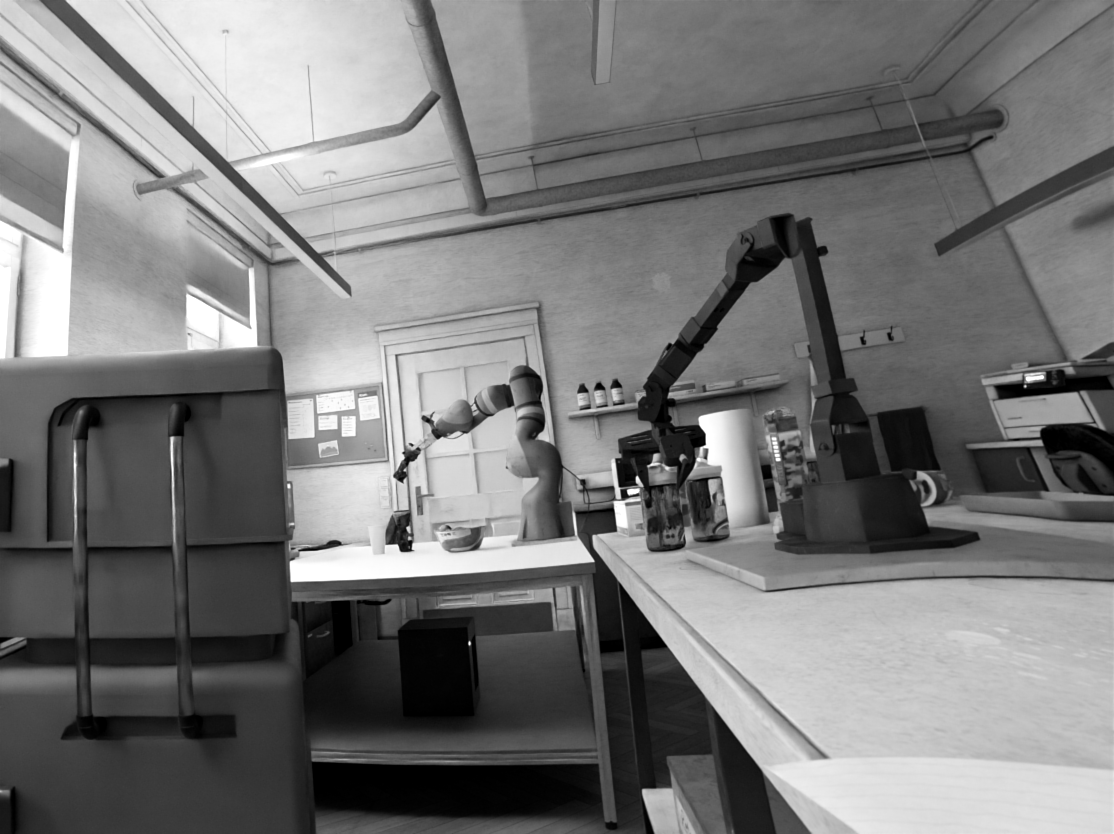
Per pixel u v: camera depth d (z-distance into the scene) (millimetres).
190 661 1087
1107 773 250
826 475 776
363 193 5400
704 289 4589
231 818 1053
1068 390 3500
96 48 2190
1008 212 3104
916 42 3636
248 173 4970
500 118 4424
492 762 1827
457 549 2858
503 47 3699
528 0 3324
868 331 4127
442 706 2233
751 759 618
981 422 3767
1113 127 3271
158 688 1122
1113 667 357
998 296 3910
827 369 808
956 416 3819
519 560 2213
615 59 3815
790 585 621
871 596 541
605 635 3662
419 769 2274
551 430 4671
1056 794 234
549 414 4706
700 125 4560
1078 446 2851
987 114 3892
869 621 462
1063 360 3719
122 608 1171
